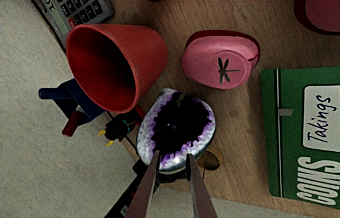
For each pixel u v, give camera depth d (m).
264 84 0.188
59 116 0.356
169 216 0.403
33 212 0.303
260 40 0.184
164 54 0.232
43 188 0.318
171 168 0.214
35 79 0.334
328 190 0.202
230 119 0.253
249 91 0.218
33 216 0.302
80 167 0.373
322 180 0.197
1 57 0.300
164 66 0.243
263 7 0.169
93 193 0.386
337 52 0.159
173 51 0.242
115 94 0.244
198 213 0.105
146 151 0.226
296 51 0.174
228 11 0.185
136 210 0.105
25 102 0.317
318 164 0.189
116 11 0.254
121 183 0.443
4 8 0.313
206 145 0.225
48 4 0.292
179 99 0.282
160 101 0.267
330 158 0.179
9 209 0.280
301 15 0.155
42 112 0.335
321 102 0.162
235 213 0.345
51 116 0.345
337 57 0.161
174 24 0.221
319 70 0.158
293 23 0.164
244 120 0.243
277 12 0.165
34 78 0.333
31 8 0.346
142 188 0.124
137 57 0.173
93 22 0.269
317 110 0.166
